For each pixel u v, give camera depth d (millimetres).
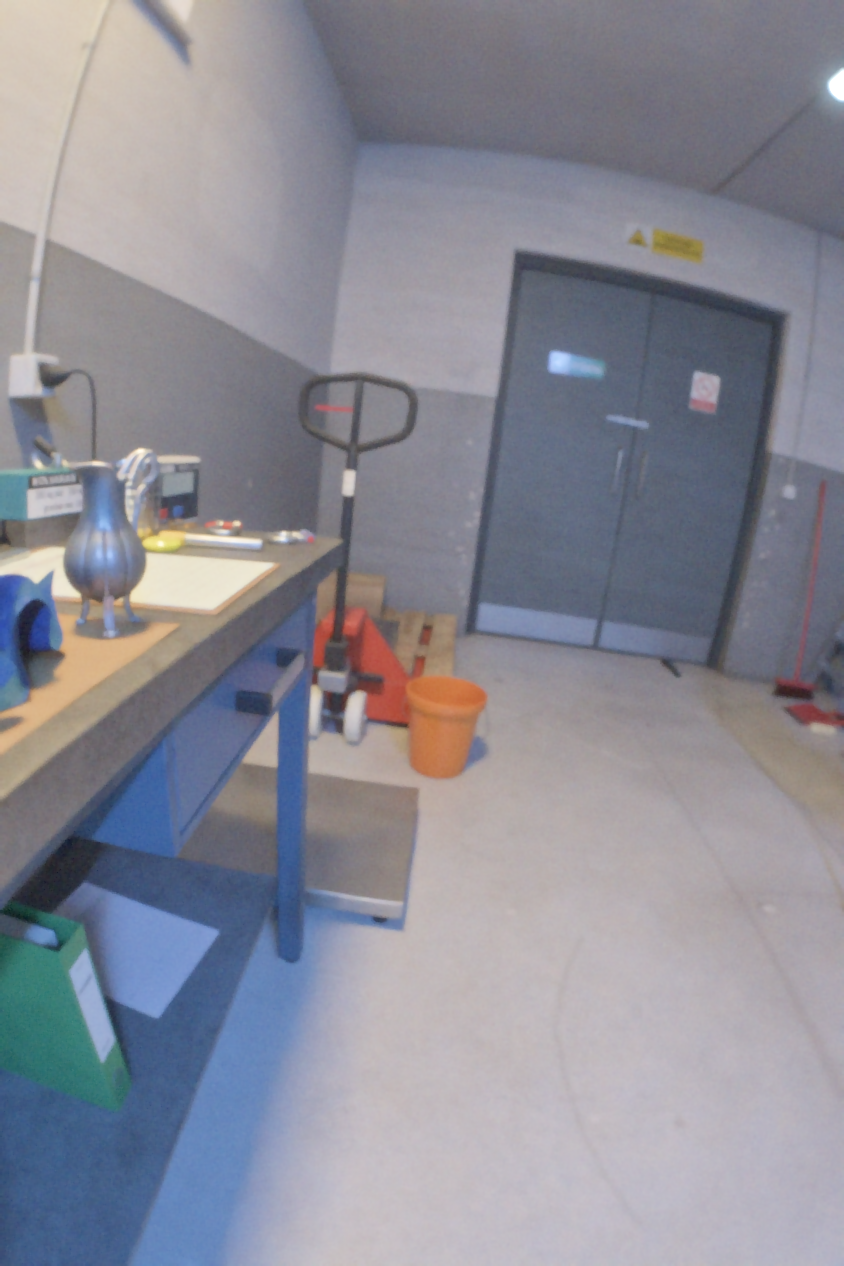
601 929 1362
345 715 2121
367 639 2155
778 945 1316
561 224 2623
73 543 375
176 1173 710
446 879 1495
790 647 3350
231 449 1890
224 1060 928
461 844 1644
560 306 2895
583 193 2542
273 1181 731
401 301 2848
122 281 1049
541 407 3111
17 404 854
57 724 279
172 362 1366
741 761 2331
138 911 984
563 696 2803
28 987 541
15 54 469
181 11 793
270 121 1458
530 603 3515
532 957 1262
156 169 1007
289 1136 811
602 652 3576
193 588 540
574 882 1527
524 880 1520
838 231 2331
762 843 1760
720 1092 925
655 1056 1014
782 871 1619
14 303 764
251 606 523
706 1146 816
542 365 3026
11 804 221
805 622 3104
